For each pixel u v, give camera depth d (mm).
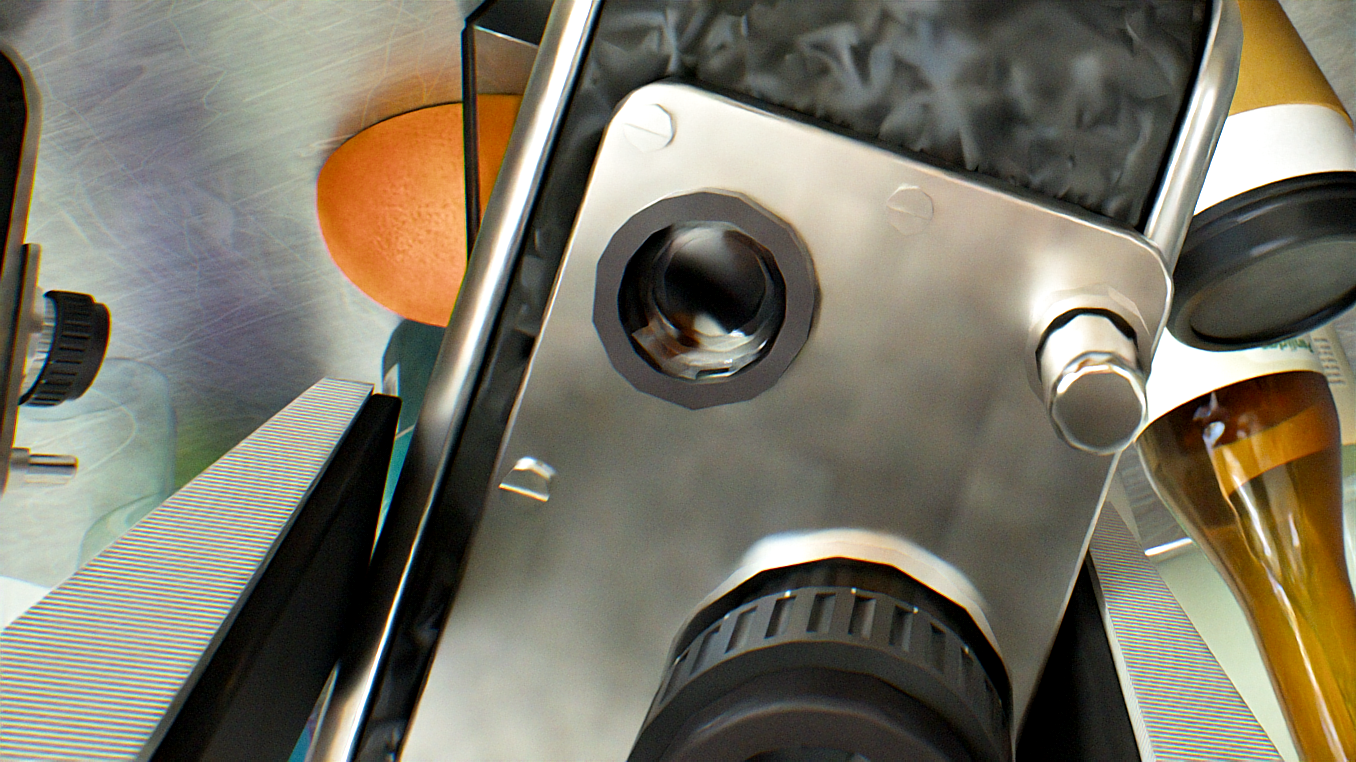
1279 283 319
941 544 85
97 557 70
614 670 85
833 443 85
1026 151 88
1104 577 93
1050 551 86
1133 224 88
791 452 85
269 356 429
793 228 84
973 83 87
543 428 84
